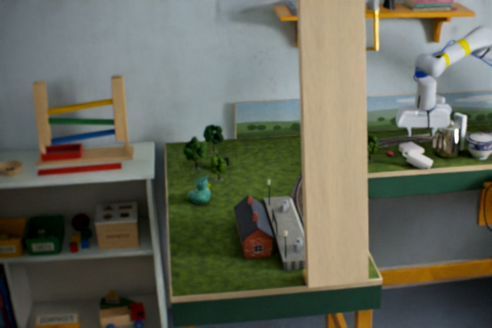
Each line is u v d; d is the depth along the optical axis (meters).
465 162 3.082
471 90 3.437
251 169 2.989
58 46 2.988
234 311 2.218
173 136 3.248
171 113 3.205
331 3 1.979
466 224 3.725
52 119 2.973
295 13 2.943
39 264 3.341
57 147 3.055
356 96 2.047
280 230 2.476
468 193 3.655
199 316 2.202
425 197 3.615
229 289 2.205
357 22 2.003
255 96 3.249
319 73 2.013
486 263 3.303
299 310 2.261
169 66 3.121
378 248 3.678
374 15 2.029
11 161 2.924
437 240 3.728
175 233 2.506
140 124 3.196
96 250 3.072
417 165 3.006
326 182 2.083
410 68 3.337
